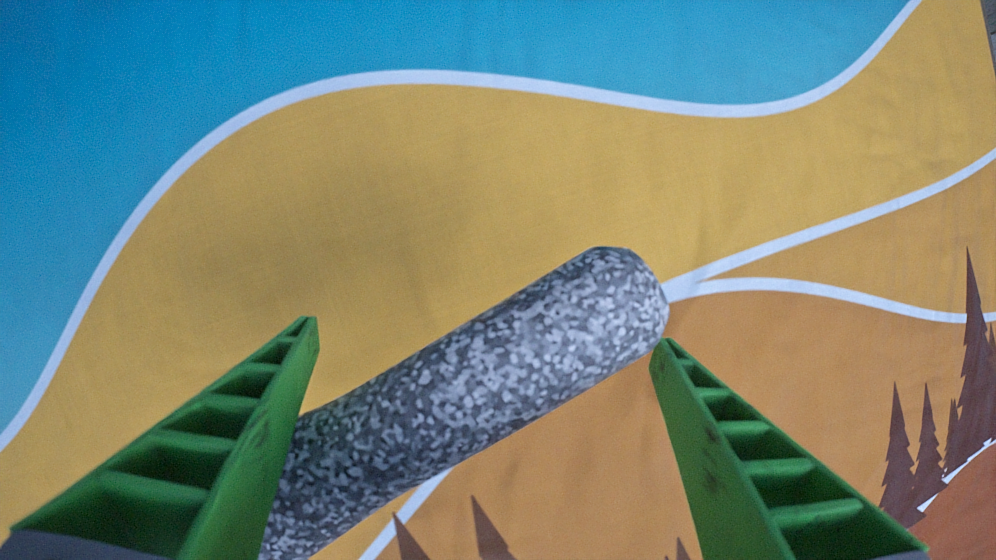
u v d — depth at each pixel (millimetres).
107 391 243
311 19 243
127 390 245
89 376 241
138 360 245
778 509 79
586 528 288
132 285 241
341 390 262
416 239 261
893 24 292
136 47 230
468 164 261
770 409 299
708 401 113
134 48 230
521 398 115
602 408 282
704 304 286
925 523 336
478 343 117
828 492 87
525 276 270
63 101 226
